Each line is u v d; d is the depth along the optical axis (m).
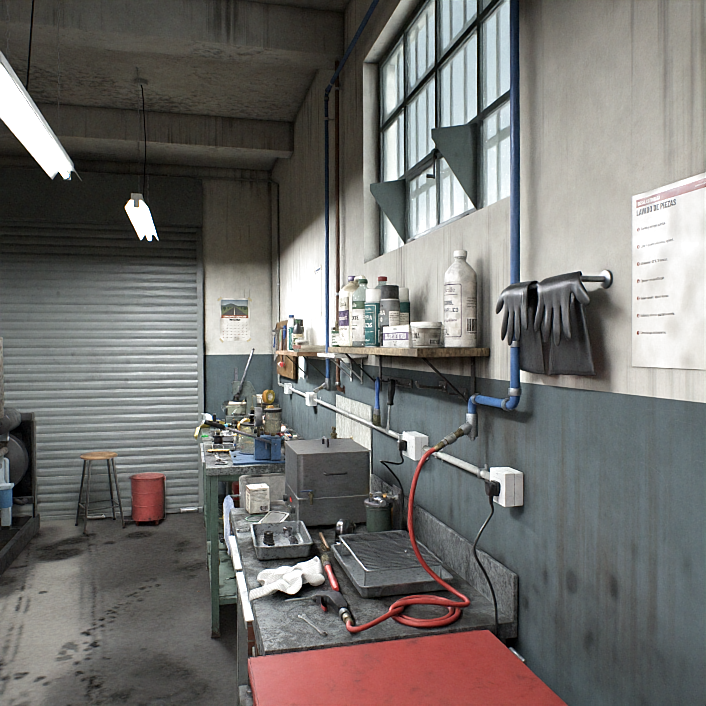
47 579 4.237
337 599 1.621
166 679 2.964
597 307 1.232
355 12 3.003
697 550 0.990
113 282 5.807
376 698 1.190
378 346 2.218
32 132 2.373
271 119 4.758
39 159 2.748
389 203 2.536
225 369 6.093
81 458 5.367
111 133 4.507
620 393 1.168
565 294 1.194
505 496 1.502
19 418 4.890
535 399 1.458
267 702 1.177
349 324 2.521
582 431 1.283
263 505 2.545
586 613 1.273
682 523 1.020
